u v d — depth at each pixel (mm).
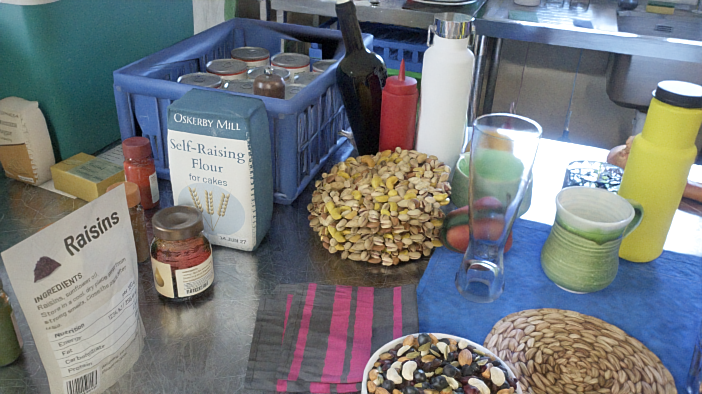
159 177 992
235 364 647
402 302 729
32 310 520
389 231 792
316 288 758
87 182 903
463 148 1141
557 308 740
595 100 2673
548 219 929
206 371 637
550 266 755
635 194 782
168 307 722
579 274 732
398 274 795
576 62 2628
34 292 514
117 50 1062
